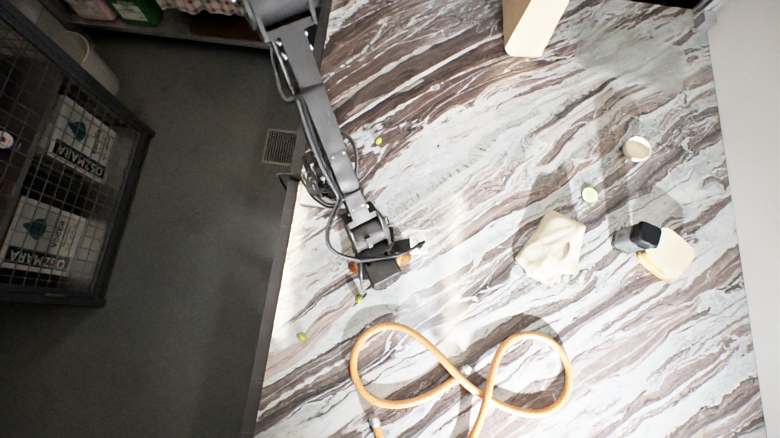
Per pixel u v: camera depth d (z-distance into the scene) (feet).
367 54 3.467
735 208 3.213
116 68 6.584
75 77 4.573
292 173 3.042
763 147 3.038
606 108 3.439
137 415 5.183
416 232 3.042
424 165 3.201
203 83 6.590
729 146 3.338
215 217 5.970
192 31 6.051
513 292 2.952
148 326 5.494
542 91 3.454
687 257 2.977
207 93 6.543
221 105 6.495
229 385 5.339
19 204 4.522
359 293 2.891
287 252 2.948
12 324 5.411
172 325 5.513
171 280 5.681
